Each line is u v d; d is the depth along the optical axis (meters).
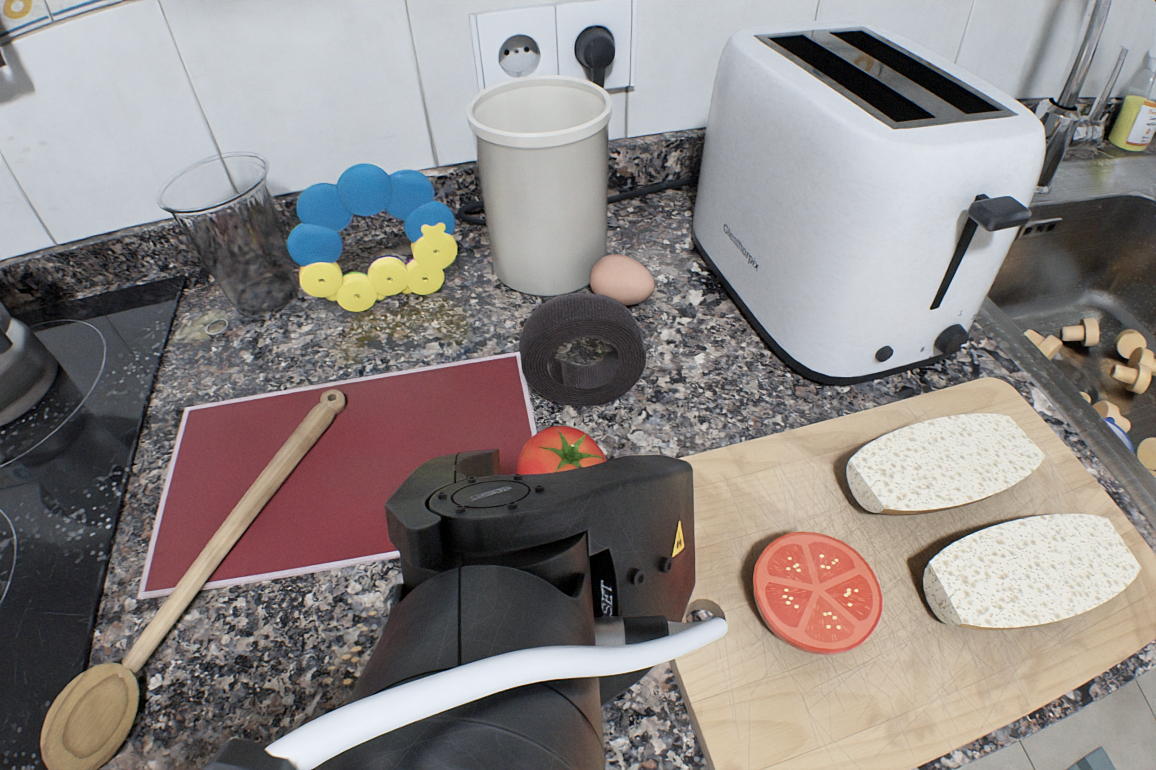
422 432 0.447
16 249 0.556
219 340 0.530
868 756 0.281
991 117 0.350
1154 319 0.681
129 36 0.456
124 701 0.317
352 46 0.511
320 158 0.577
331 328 0.533
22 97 0.460
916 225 0.352
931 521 0.364
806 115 0.375
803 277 0.419
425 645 0.136
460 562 0.187
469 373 0.485
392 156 0.593
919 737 0.284
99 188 0.539
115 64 0.468
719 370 0.478
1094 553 0.321
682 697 0.320
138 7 0.442
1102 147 0.720
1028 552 0.323
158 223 0.578
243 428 0.457
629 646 0.156
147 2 0.442
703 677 0.313
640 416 0.451
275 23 0.481
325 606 0.364
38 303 0.588
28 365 0.467
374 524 0.397
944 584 0.310
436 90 0.556
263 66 0.504
